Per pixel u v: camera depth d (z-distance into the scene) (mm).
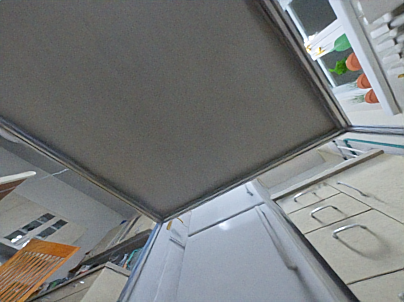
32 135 614
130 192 746
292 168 1461
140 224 2134
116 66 509
